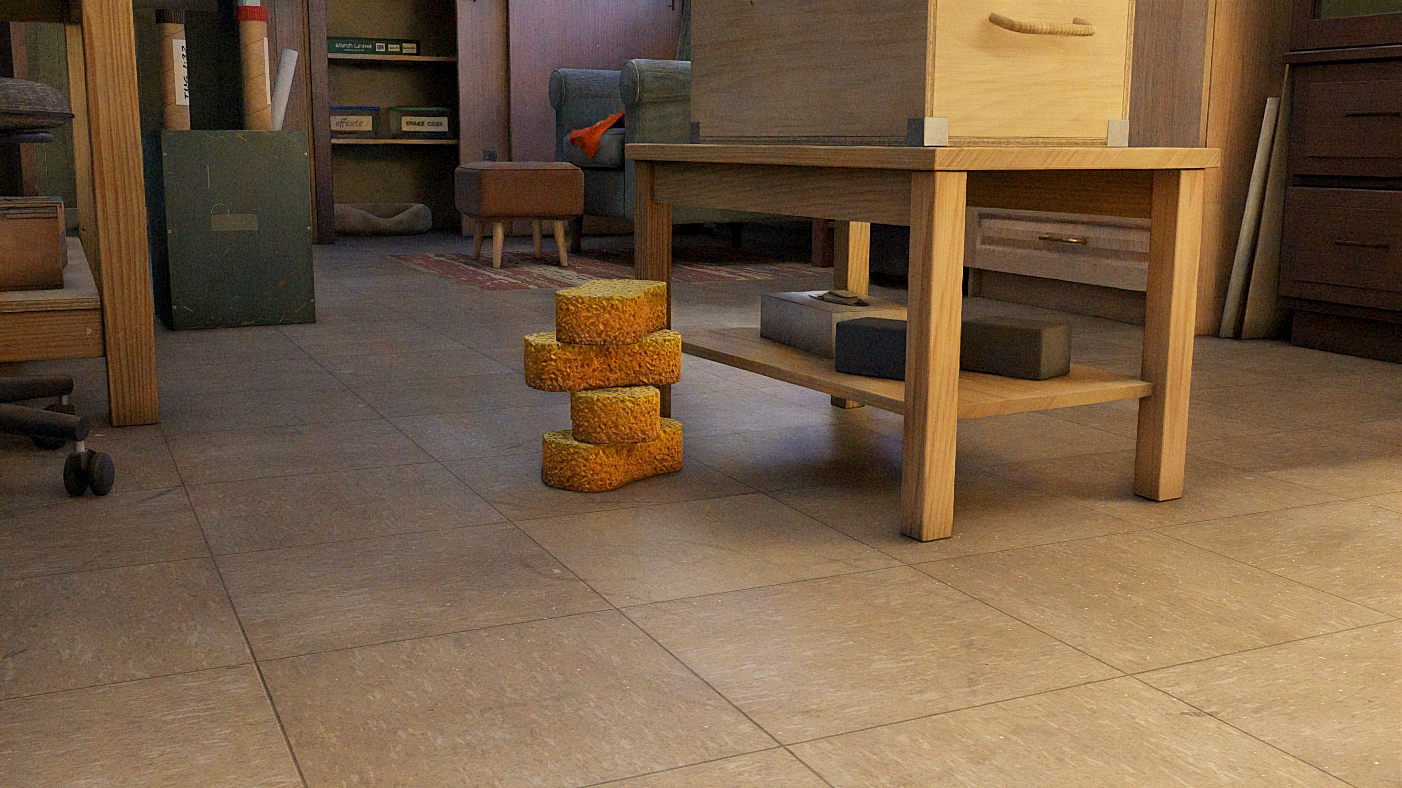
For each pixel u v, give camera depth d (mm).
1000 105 1417
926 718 979
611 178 4424
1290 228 2709
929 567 1325
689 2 4937
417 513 1506
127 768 894
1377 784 882
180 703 997
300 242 3001
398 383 2302
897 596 1240
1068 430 1957
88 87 1854
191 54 6190
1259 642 1131
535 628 1154
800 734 951
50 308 1883
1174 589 1264
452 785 873
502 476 1673
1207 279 2911
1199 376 2415
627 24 5692
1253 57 2863
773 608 1207
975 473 1701
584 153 4517
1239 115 2873
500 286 3783
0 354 1873
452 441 1864
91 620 1167
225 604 1209
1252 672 1067
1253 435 1931
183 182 2868
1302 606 1220
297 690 1022
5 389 1718
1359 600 1237
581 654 1097
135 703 997
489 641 1124
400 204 6019
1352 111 2519
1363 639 1140
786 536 1426
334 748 925
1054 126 1452
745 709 993
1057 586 1271
